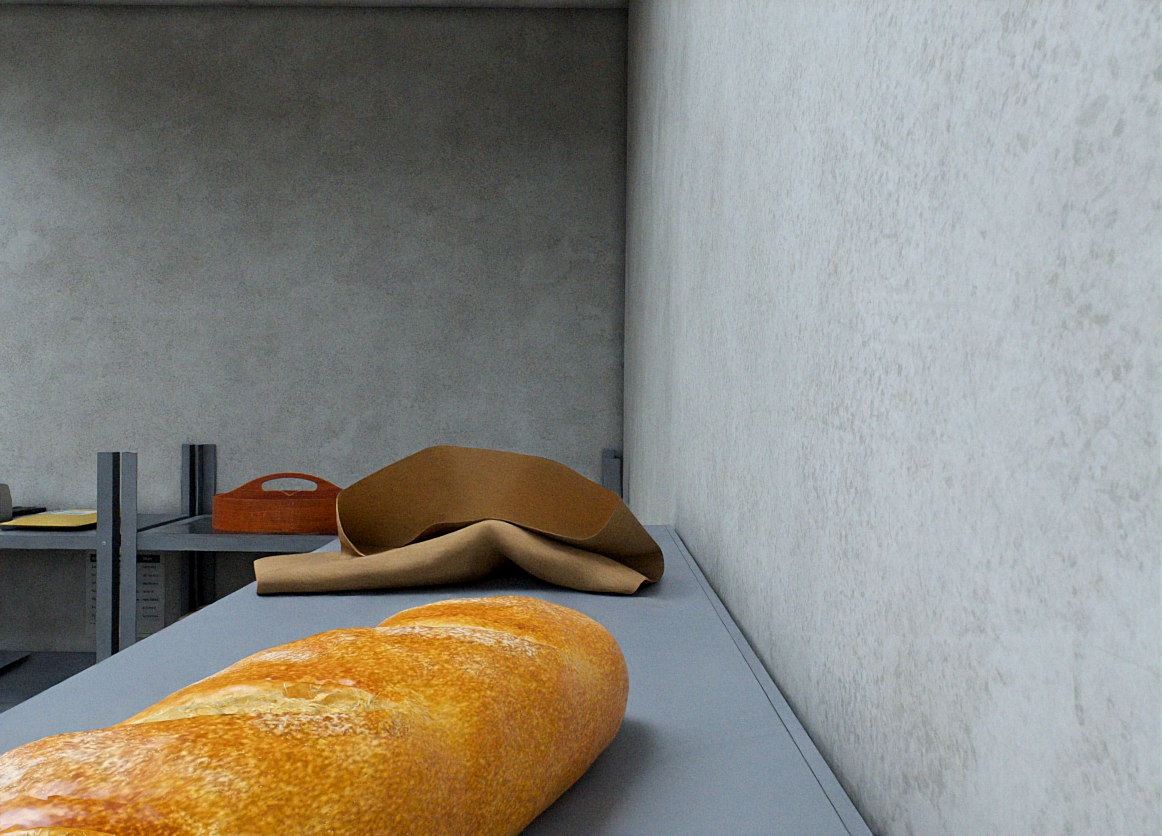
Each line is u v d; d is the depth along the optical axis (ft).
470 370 8.562
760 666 1.442
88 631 8.619
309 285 8.570
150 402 8.599
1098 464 0.519
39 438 8.614
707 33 2.383
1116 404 0.502
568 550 1.978
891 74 0.891
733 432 1.863
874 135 0.943
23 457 8.618
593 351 8.547
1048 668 0.573
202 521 8.026
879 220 0.924
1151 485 0.469
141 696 1.261
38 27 8.573
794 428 1.301
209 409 8.593
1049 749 0.570
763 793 0.968
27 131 8.584
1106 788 0.507
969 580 0.694
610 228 8.533
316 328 8.574
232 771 0.579
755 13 1.663
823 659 1.124
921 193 0.806
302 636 1.594
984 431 0.670
